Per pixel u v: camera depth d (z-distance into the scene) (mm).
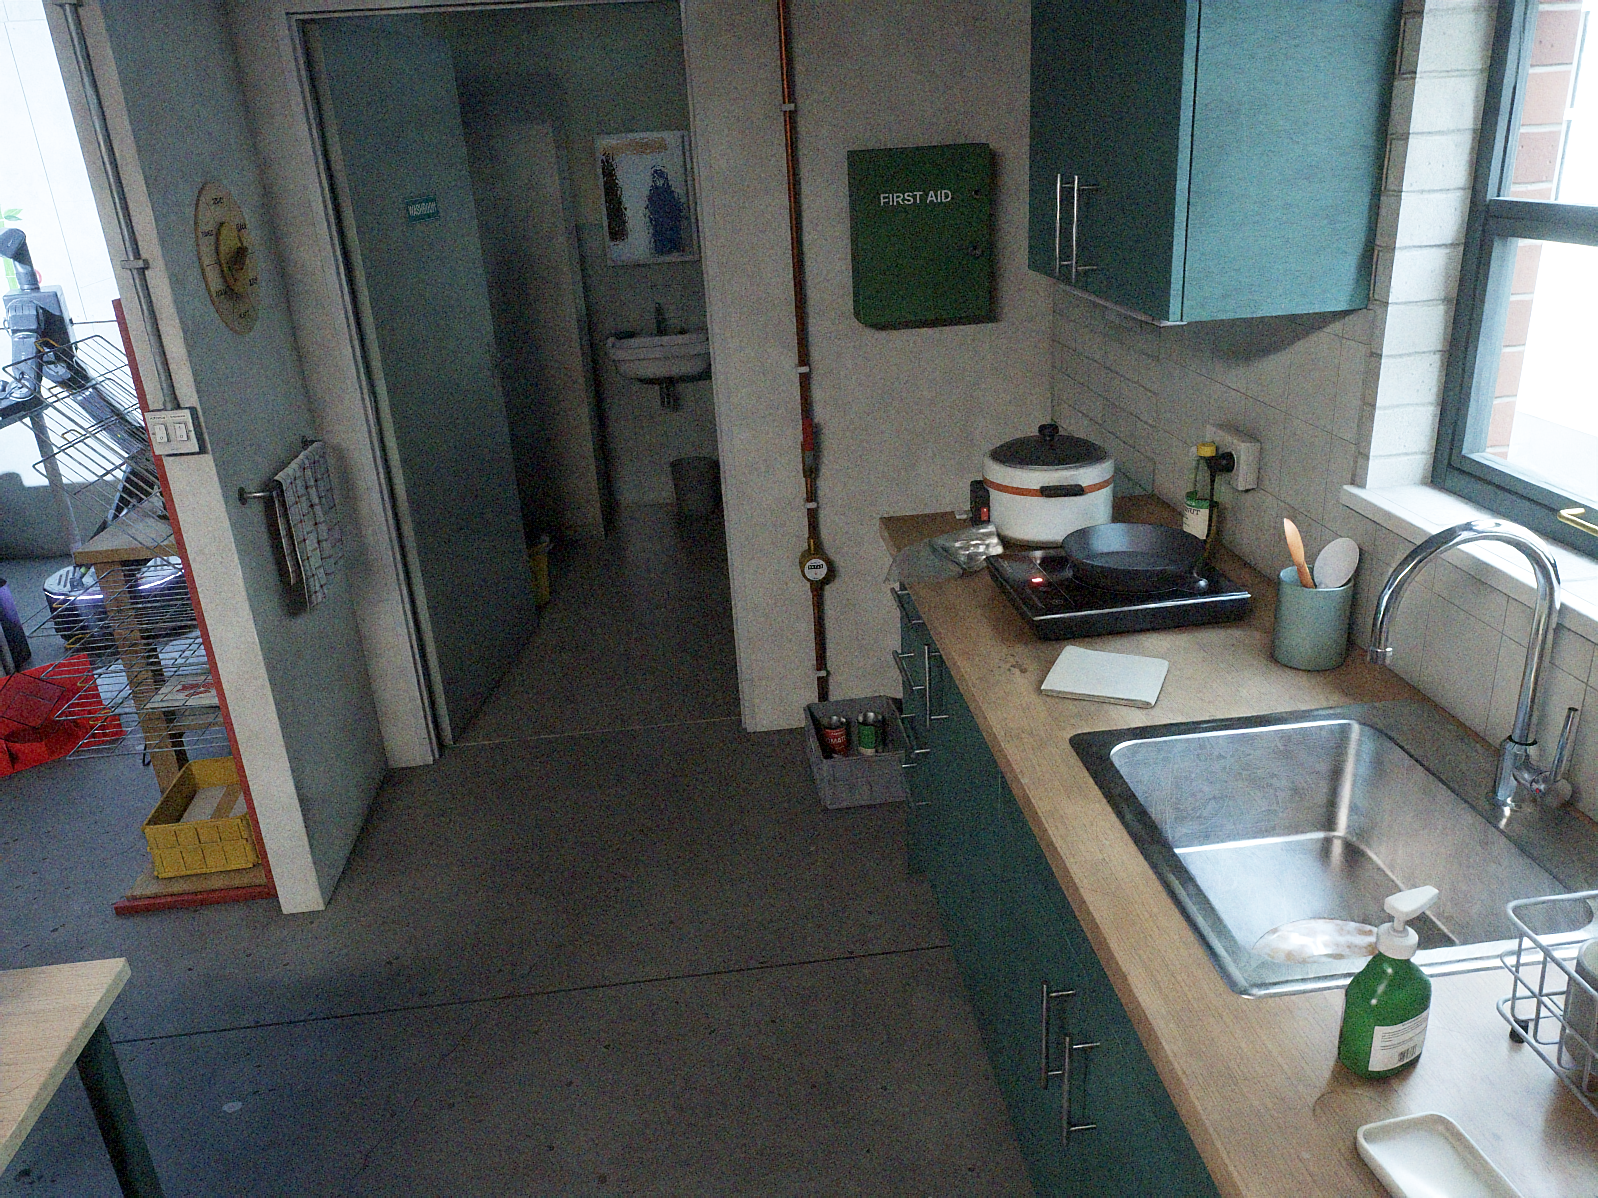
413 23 4863
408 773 3504
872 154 2924
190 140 2508
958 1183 2048
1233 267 1698
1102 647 1887
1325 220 1688
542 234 4919
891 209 2977
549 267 4969
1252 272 1704
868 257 3013
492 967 2655
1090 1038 1456
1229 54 1593
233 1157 2190
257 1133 2241
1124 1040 1323
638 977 2596
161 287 2343
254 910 2907
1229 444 2143
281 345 2949
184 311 2400
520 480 5282
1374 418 1753
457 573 3709
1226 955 1186
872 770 3165
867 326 3216
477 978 2623
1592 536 1477
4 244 4081
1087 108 1973
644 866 2990
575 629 4451
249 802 2850
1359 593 1823
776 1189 2057
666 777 3398
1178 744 1606
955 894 2288
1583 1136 962
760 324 3184
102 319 5321
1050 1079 1675
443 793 3384
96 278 5257
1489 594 1517
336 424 3159
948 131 3058
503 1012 2516
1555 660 1408
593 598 4741
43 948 2812
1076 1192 1590
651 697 3876
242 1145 2216
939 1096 2232
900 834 3060
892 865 2934
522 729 3715
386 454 3304
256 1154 2194
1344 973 1152
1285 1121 993
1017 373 3308
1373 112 1641
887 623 3542
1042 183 2253
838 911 2775
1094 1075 1454
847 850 3006
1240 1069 1049
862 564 3465
